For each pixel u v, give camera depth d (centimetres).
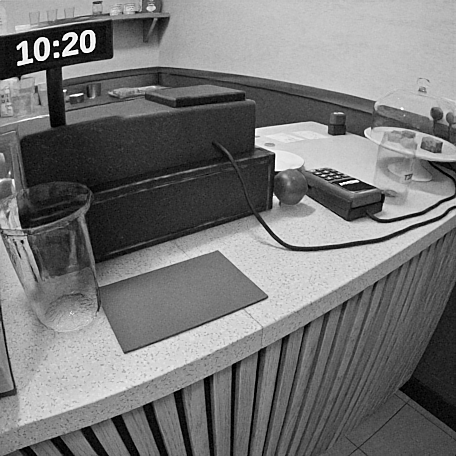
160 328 38.1
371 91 106.9
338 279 46.7
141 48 217.1
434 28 79.8
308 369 55.4
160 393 34.0
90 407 29.3
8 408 26.5
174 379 34.3
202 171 52.8
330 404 71.8
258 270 48.5
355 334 60.6
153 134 49.0
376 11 93.3
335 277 47.1
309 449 82.7
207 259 50.0
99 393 30.2
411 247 55.3
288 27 126.8
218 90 56.1
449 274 87.3
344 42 108.6
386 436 107.8
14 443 25.4
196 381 36.6
